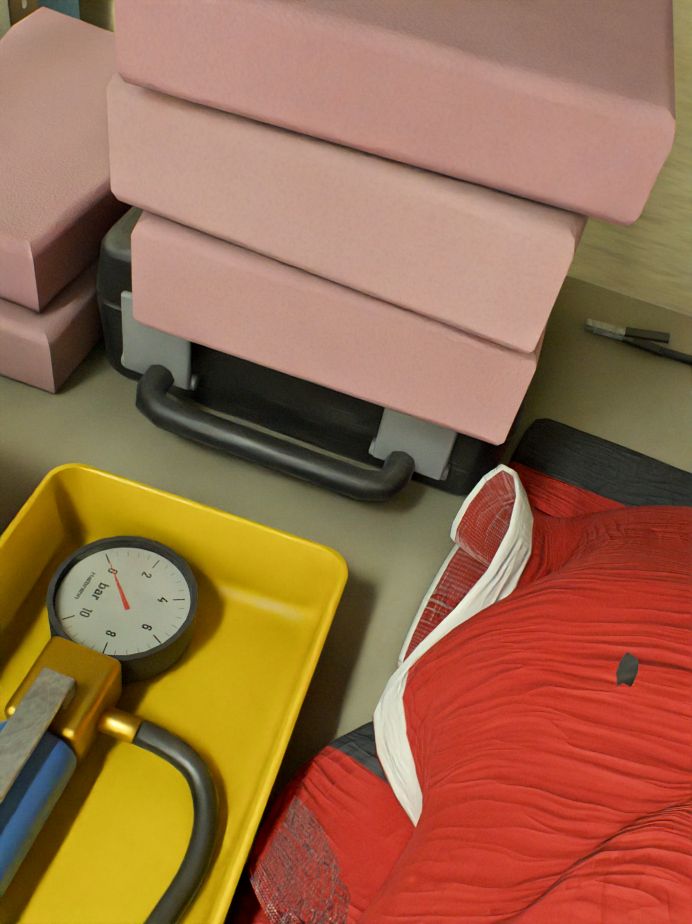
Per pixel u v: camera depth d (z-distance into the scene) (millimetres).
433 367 320
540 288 278
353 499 417
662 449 479
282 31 250
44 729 277
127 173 306
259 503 405
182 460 415
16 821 268
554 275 274
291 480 418
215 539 351
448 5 266
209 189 299
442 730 279
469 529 383
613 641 270
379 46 247
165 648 319
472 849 226
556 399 492
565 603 291
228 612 361
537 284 278
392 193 275
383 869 295
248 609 363
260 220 300
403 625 375
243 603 364
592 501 438
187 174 298
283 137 277
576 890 209
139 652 316
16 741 272
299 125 269
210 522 345
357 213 284
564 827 227
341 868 291
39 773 277
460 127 257
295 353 335
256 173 288
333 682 351
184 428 386
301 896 278
